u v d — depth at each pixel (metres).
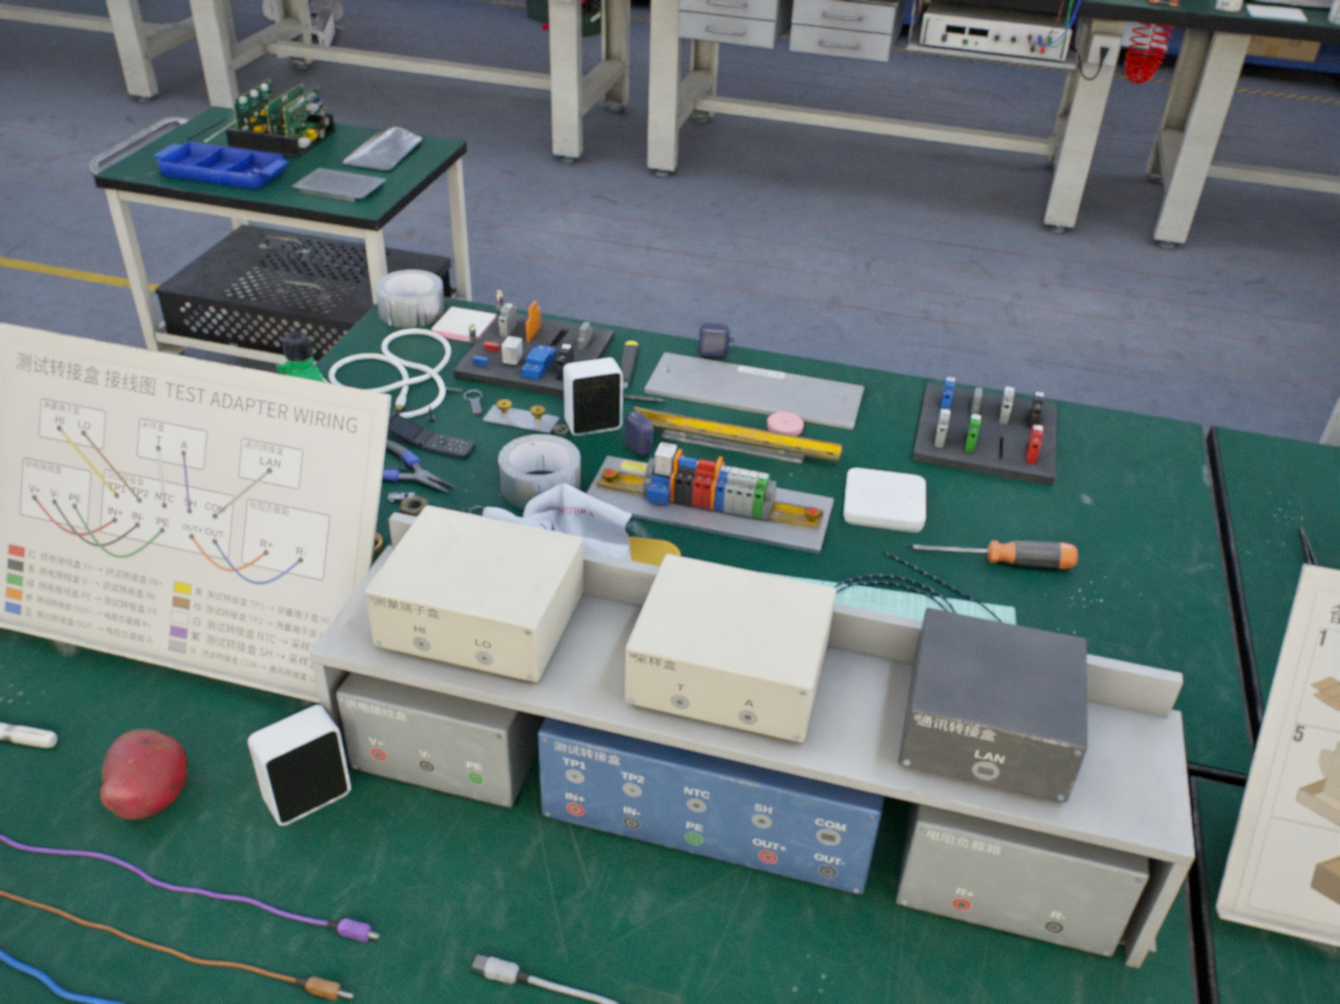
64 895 1.059
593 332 1.864
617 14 4.734
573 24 4.145
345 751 1.177
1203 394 3.316
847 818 1.026
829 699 1.066
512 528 1.121
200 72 5.093
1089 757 1.024
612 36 4.791
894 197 4.322
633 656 1.004
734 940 1.050
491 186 4.259
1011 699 0.972
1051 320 3.624
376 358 1.799
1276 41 5.414
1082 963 1.045
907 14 5.798
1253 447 1.705
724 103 4.472
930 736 0.970
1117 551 1.504
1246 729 1.273
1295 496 1.614
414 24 5.756
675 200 4.224
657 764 1.049
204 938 1.031
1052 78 5.482
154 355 1.219
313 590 1.218
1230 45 3.654
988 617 1.394
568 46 4.195
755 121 4.886
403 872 1.092
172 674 1.275
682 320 3.534
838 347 3.444
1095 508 1.574
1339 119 5.187
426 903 1.067
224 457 1.218
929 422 1.698
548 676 1.075
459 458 1.608
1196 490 1.616
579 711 1.043
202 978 1.002
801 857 1.073
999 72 5.521
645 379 1.786
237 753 1.194
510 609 1.033
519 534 1.115
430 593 1.045
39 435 1.260
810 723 1.042
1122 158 4.717
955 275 3.841
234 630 1.244
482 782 1.132
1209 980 1.041
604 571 1.138
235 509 1.224
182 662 1.260
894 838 1.143
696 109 4.878
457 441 1.626
